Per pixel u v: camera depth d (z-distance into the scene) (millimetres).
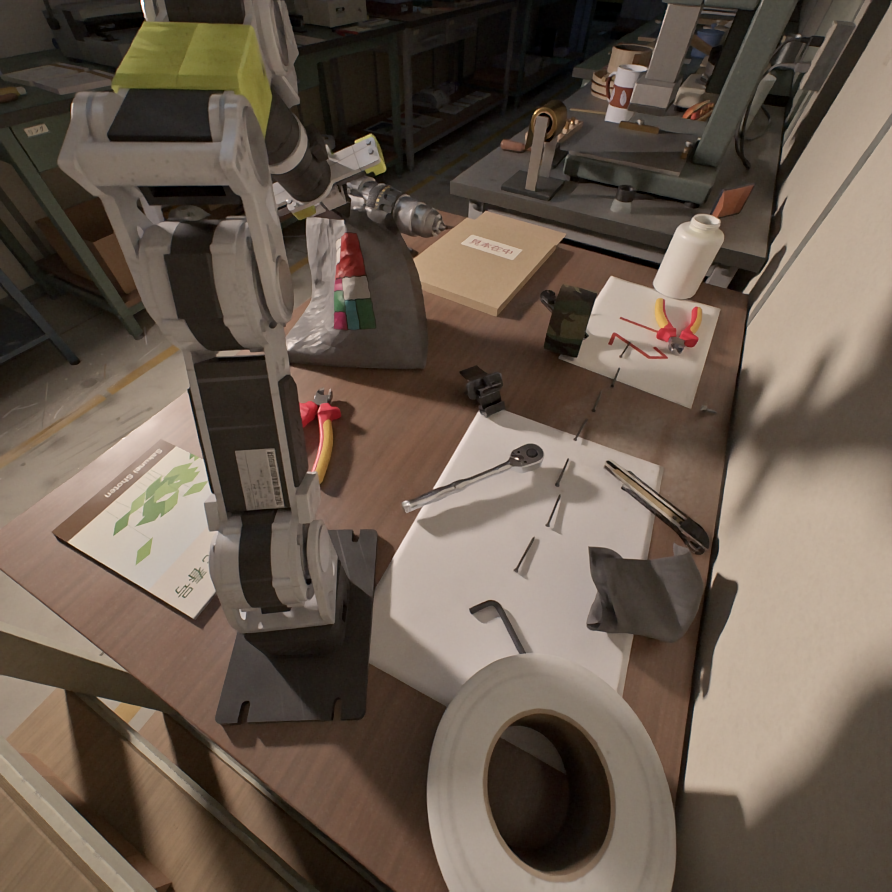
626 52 1431
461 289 777
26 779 350
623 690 395
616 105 1254
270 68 312
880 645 234
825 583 294
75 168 197
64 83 1364
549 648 416
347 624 415
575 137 1242
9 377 1659
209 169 206
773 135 1300
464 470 546
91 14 1483
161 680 388
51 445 1460
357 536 484
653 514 514
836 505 318
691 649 419
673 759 364
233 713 366
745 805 280
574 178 1027
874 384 336
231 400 284
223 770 774
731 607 401
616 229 911
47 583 440
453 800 262
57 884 300
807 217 701
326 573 343
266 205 265
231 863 505
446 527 494
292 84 389
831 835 216
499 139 3616
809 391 434
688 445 584
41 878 301
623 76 1204
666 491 535
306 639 353
